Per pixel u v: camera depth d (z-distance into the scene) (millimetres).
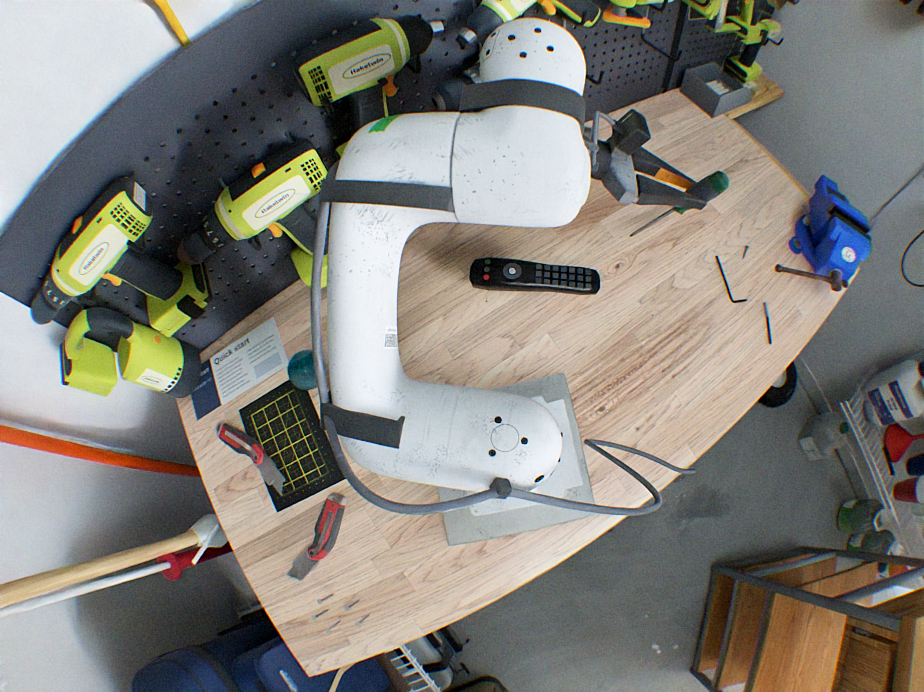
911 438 699
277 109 405
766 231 629
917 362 645
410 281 669
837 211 486
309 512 572
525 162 236
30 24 144
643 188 468
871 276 800
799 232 601
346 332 282
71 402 556
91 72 226
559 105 226
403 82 473
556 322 621
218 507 586
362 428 296
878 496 1003
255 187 426
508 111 232
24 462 440
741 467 1304
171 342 546
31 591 199
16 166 226
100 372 435
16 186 241
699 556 1226
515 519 529
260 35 306
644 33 557
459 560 531
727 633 920
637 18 444
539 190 243
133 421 747
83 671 311
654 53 625
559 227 670
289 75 374
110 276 374
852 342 991
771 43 684
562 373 583
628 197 470
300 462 594
